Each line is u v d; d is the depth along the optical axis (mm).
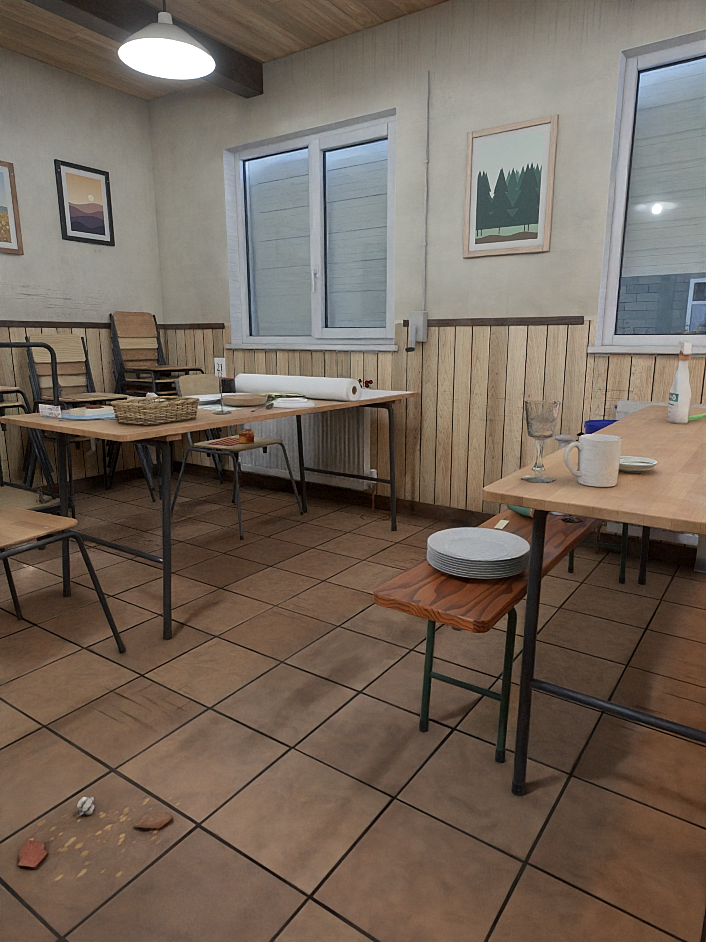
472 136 3039
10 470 3815
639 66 2700
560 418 3049
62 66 3755
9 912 1148
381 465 3703
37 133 3725
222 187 4045
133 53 2600
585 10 2697
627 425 2039
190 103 4077
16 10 3128
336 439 3738
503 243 3049
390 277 3536
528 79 2872
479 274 3159
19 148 3652
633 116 2760
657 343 2837
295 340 4037
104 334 4222
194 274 4329
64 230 3895
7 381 3741
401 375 3519
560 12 2753
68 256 3959
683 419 2056
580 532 1834
